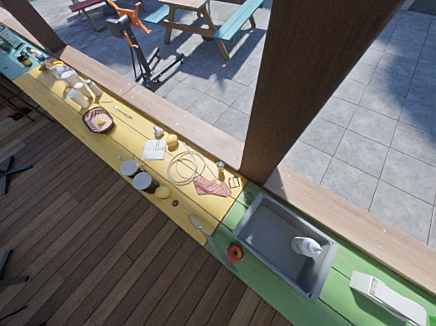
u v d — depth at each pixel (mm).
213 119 2200
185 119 935
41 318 1334
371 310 561
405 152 1832
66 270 1480
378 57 2604
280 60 259
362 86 2333
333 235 671
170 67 2602
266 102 345
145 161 879
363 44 188
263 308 1288
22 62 1314
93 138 970
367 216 652
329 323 552
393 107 2129
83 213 1710
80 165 1979
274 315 1268
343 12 178
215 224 715
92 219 1677
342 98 2248
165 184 812
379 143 1906
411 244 601
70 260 1515
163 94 2477
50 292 1411
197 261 1458
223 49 2634
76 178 1901
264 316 1267
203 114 2250
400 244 603
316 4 185
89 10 3982
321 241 615
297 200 695
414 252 589
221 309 1299
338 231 633
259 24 3257
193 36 3184
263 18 3359
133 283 1409
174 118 943
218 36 2306
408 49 2654
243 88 2443
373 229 630
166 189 748
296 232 678
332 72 228
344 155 1856
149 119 1015
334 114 2130
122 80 1126
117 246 1548
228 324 1256
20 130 2293
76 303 1366
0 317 1351
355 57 201
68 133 2221
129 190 1799
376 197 1628
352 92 2288
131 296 1368
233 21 2475
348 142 1929
